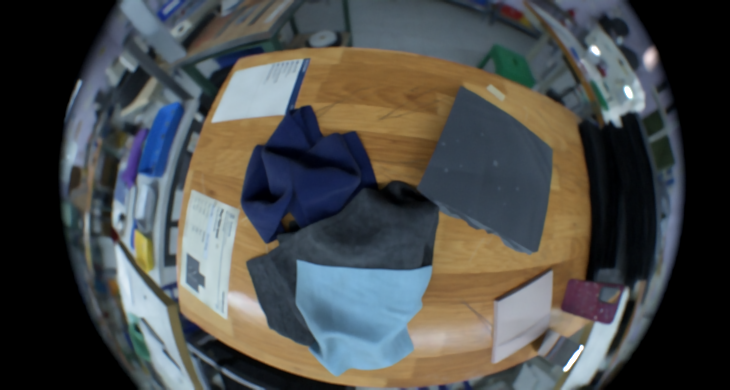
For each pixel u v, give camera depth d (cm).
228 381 22.9
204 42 32.3
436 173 22.3
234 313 20.2
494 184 21.9
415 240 18.5
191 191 24.9
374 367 17.0
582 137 27.2
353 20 143.1
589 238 22.5
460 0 135.4
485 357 18.3
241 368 32.1
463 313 21.0
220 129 28.0
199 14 37.9
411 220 19.1
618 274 11.8
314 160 23.9
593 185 23.6
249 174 23.6
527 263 22.4
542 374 56.5
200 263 21.9
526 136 23.9
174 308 20.6
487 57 88.7
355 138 26.7
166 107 27.1
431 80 30.2
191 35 31.6
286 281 18.8
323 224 18.9
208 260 22.2
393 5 153.5
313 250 19.6
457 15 153.3
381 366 16.9
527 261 22.5
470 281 22.2
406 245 18.6
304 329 19.4
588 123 25.5
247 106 29.0
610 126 20.9
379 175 25.9
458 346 19.4
